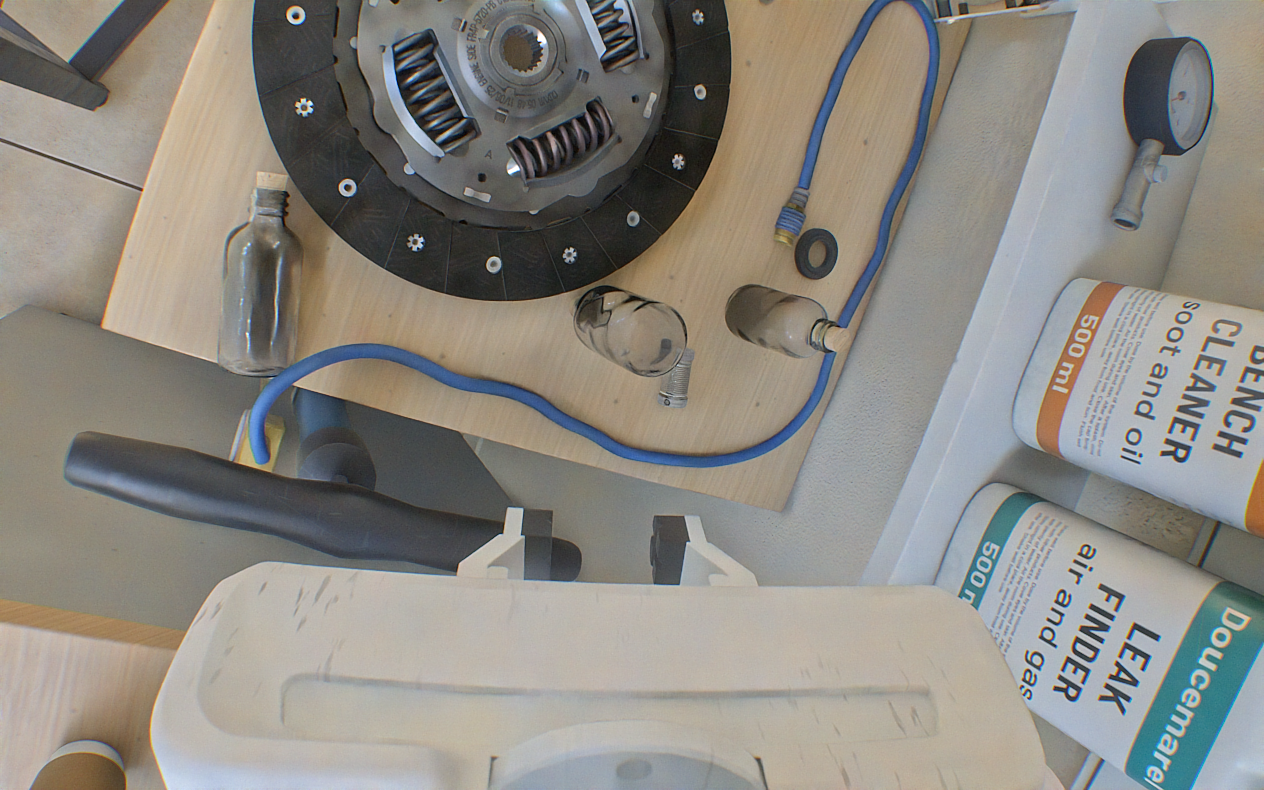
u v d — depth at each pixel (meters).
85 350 0.799
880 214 0.554
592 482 0.854
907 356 0.533
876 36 0.510
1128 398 0.282
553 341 0.453
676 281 0.484
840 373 0.584
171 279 0.342
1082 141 0.312
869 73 0.516
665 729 0.126
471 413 0.440
